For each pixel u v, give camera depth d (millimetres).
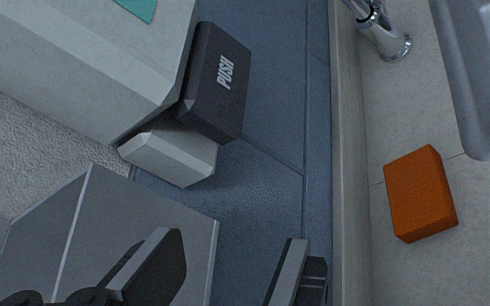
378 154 586
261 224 435
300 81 577
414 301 459
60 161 309
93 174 193
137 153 331
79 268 174
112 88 269
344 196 523
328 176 548
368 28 593
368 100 642
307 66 604
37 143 301
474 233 442
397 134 576
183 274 158
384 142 587
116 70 261
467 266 432
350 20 723
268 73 531
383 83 634
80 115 296
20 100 286
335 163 551
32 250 271
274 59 551
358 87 652
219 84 321
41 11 230
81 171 200
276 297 114
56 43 240
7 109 292
